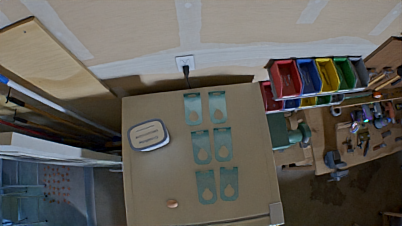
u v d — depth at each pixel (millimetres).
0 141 469
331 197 2201
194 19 564
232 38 675
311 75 878
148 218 784
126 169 852
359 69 873
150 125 796
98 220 2197
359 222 2055
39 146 594
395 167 2246
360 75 872
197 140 885
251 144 874
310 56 837
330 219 2110
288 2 514
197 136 891
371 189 2183
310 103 1087
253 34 660
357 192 2190
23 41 477
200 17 558
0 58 513
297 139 1507
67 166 2417
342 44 743
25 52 527
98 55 664
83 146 1887
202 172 843
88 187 2323
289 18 584
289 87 875
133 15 512
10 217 1776
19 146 499
